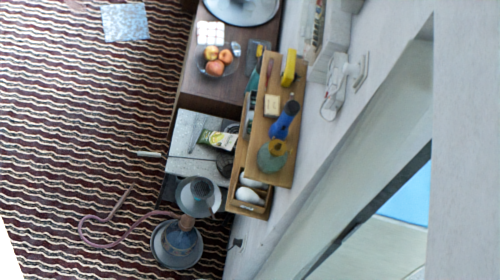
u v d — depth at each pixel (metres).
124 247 3.223
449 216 1.000
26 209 3.298
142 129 3.418
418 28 1.286
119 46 3.582
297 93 2.267
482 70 0.969
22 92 3.506
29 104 3.482
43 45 3.597
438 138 1.099
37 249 3.232
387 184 1.848
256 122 2.234
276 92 2.270
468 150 0.976
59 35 3.615
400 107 1.332
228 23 3.020
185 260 3.190
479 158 0.934
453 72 1.080
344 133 1.689
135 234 3.242
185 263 3.185
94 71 3.535
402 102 1.328
